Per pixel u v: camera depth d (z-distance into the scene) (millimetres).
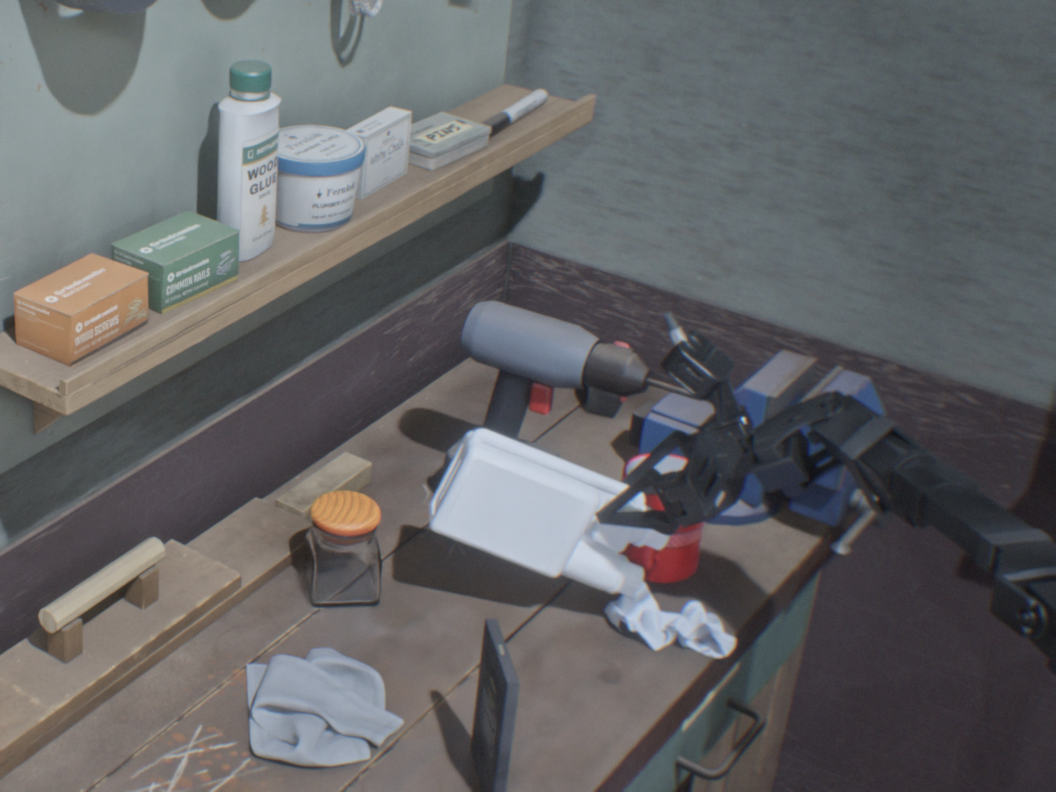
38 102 1298
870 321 1767
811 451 1589
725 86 1780
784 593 1608
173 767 1372
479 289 2006
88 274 1337
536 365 1583
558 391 1912
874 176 1709
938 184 1669
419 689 1457
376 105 1675
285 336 1716
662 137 1849
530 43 1915
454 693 1452
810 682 1968
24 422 1407
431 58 1728
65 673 1426
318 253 1467
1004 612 1086
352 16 1592
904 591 1847
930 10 1616
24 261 1343
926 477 1231
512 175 1992
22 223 1327
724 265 1854
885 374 1772
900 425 1781
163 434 1603
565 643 1511
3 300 1339
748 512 1671
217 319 1379
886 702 1911
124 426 1550
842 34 1679
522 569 1611
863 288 1759
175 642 1499
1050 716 1787
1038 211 1616
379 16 1628
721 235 1844
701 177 1835
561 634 1523
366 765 1374
